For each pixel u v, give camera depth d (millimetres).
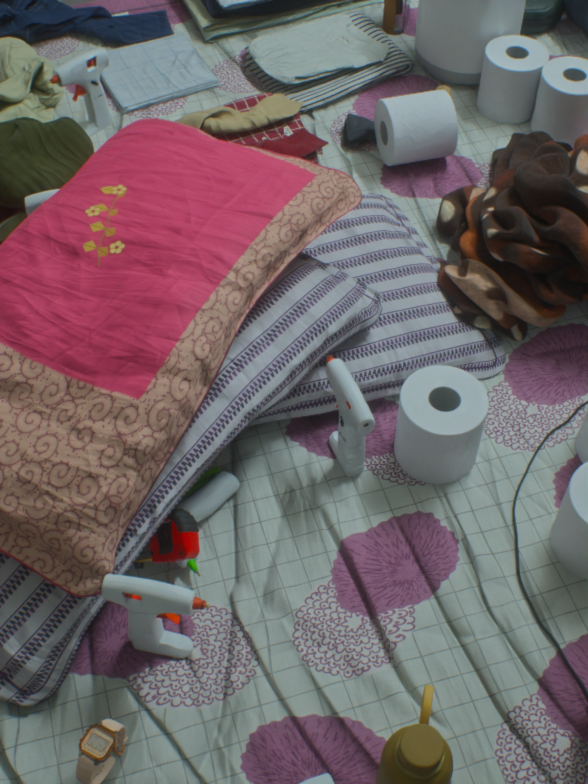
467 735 1121
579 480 1197
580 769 1096
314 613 1214
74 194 1304
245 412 1232
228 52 1958
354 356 1372
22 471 1114
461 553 1266
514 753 1109
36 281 1223
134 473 1100
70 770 1100
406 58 1893
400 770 915
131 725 1131
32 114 1819
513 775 1095
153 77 1892
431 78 1899
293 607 1214
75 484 1095
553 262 1417
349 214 1545
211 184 1303
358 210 1555
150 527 1175
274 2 2008
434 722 1133
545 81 1703
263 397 1245
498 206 1448
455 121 1664
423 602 1223
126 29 2004
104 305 1191
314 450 1366
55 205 1290
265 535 1285
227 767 1102
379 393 1392
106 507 1088
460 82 1864
